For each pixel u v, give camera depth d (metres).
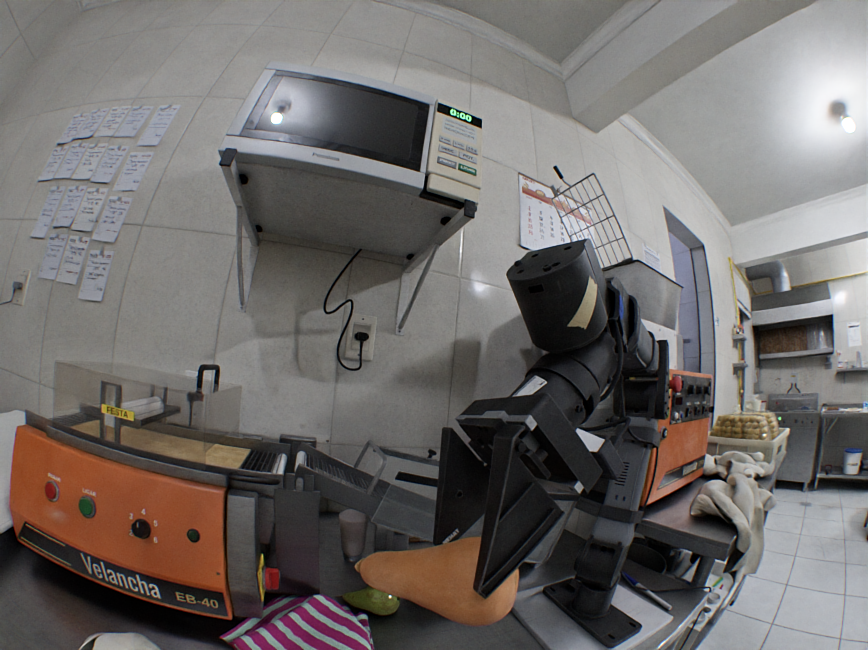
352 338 0.797
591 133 1.379
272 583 0.293
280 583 0.324
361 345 0.773
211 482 0.301
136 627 0.145
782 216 1.693
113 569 0.173
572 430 0.164
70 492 0.183
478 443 0.196
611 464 0.206
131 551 0.199
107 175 0.535
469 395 0.914
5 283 0.340
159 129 0.610
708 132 1.368
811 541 0.658
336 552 0.518
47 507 0.148
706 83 0.997
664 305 0.701
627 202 1.402
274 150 0.419
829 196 1.055
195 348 0.647
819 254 1.736
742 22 0.345
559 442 0.159
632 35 0.846
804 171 1.075
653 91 0.971
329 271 0.800
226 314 0.687
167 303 0.624
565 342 0.200
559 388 0.199
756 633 0.355
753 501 0.349
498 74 1.164
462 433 0.893
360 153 0.475
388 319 0.847
